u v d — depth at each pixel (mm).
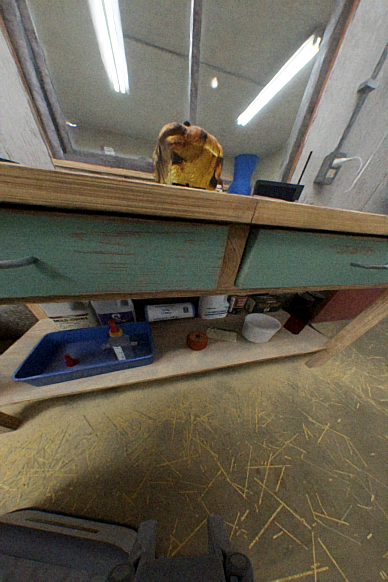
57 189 147
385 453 540
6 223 162
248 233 252
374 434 590
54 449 493
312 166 672
